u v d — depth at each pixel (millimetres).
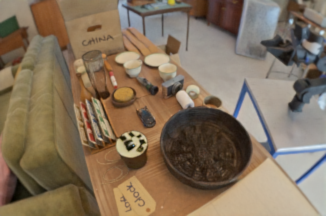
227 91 1932
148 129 634
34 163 486
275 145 531
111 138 598
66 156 622
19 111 572
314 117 607
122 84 825
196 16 3691
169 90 719
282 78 2131
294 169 1219
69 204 555
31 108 639
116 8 864
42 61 934
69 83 1376
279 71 2255
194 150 566
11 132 489
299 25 406
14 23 1936
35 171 501
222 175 497
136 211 432
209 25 3509
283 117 615
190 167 521
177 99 717
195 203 446
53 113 655
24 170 487
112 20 900
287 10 4064
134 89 752
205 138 595
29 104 659
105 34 935
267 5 1898
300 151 529
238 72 2208
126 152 470
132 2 2160
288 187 428
